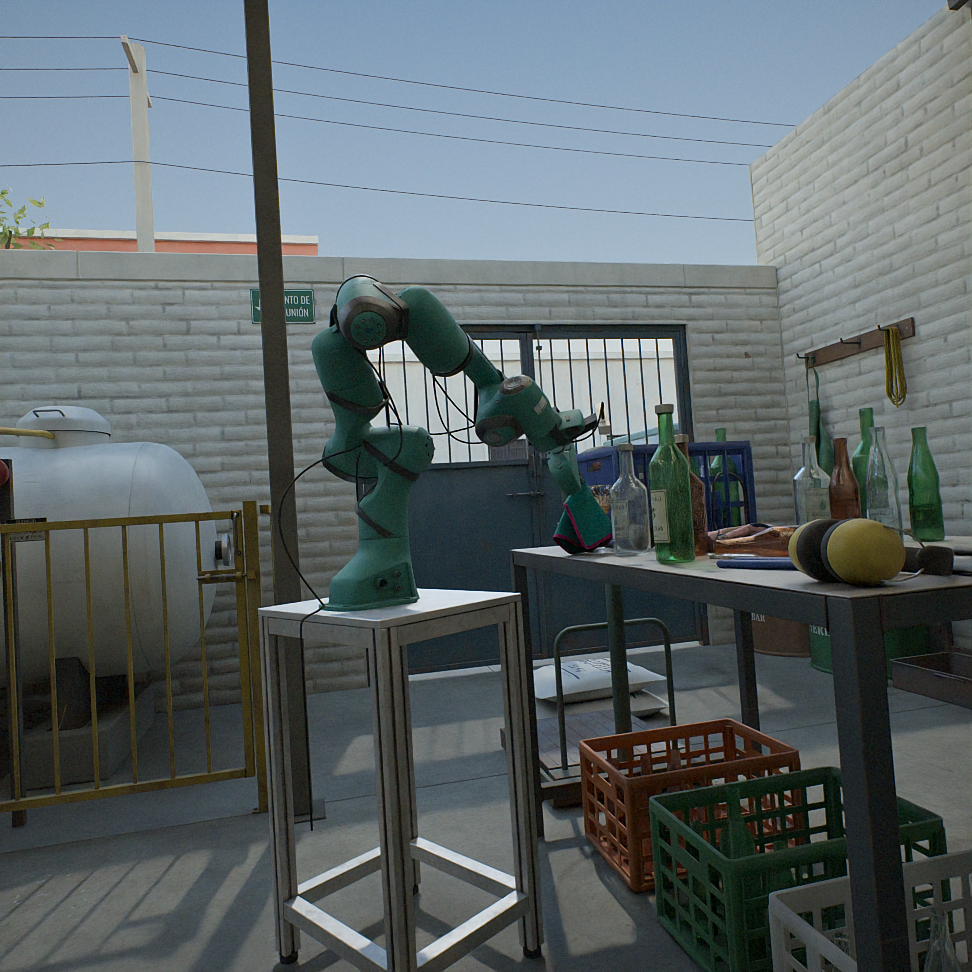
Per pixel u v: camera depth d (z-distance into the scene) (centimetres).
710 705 328.4
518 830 154.3
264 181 240.7
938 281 363.3
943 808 209.7
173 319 392.6
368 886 186.8
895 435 394.6
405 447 152.4
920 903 150.4
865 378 413.4
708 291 472.1
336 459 157.4
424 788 251.2
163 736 336.3
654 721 310.2
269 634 157.8
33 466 288.9
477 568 429.8
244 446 397.7
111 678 330.3
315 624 144.3
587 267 451.4
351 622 135.2
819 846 136.9
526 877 152.1
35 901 190.3
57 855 217.1
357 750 297.4
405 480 154.9
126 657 293.5
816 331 451.1
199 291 396.2
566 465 158.8
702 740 281.9
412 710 353.0
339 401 146.1
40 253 377.6
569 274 448.3
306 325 408.7
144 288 389.8
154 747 320.0
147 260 390.0
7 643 243.3
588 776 201.7
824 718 299.1
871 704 78.9
